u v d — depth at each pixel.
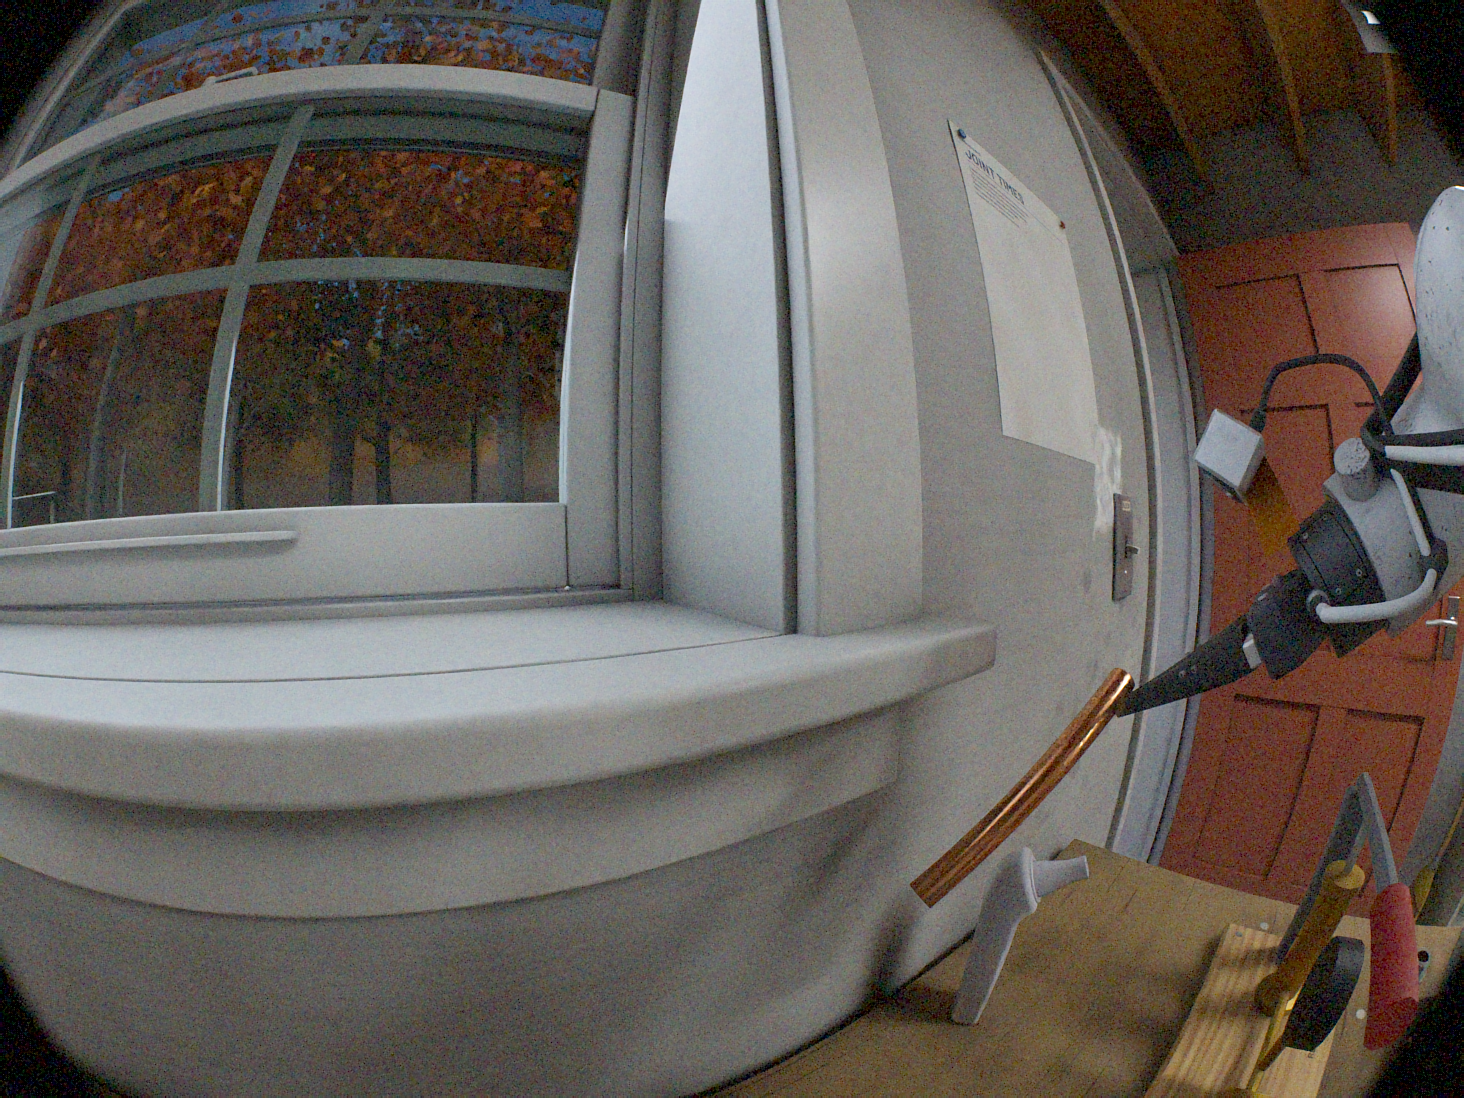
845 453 0.207
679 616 0.261
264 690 0.103
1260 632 0.108
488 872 0.138
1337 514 0.096
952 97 0.301
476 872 0.136
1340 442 0.583
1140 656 0.517
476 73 0.242
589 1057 0.166
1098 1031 0.174
